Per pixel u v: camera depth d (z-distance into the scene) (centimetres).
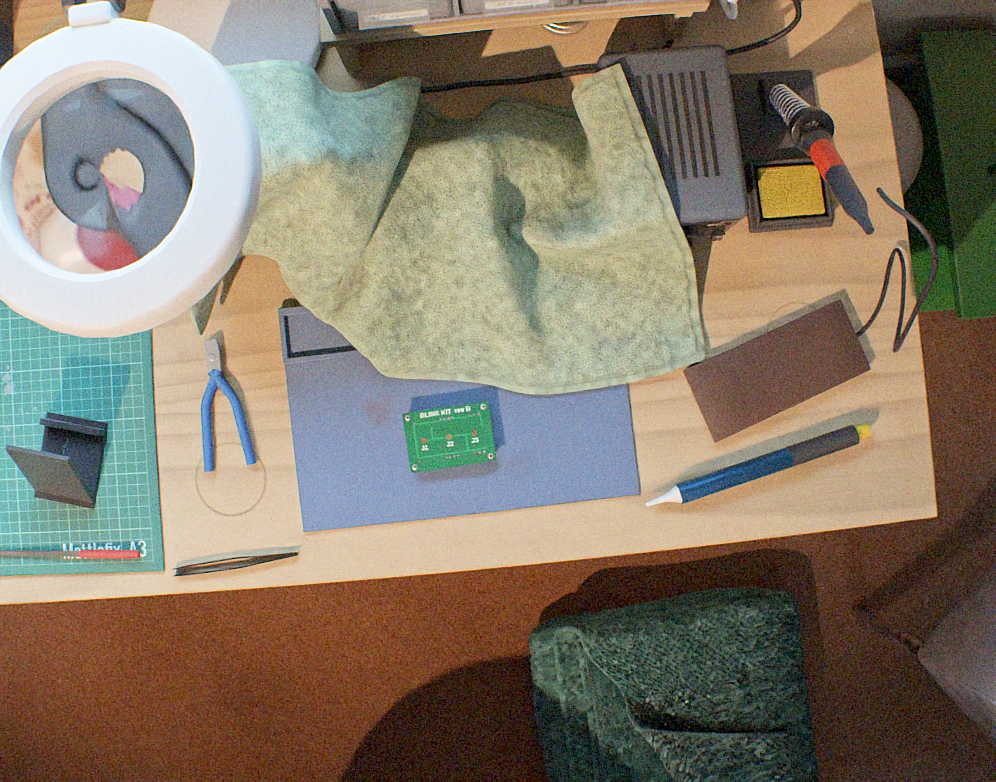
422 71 84.2
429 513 82.5
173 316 45.1
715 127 75.1
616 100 74.7
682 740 140.6
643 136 74.2
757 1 84.5
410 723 157.1
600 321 82.0
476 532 82.7
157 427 83.0
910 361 83.3
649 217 74.3
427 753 156.9
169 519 82.7
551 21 74.8
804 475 82.9
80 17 44.0
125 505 82.4
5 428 82.7
